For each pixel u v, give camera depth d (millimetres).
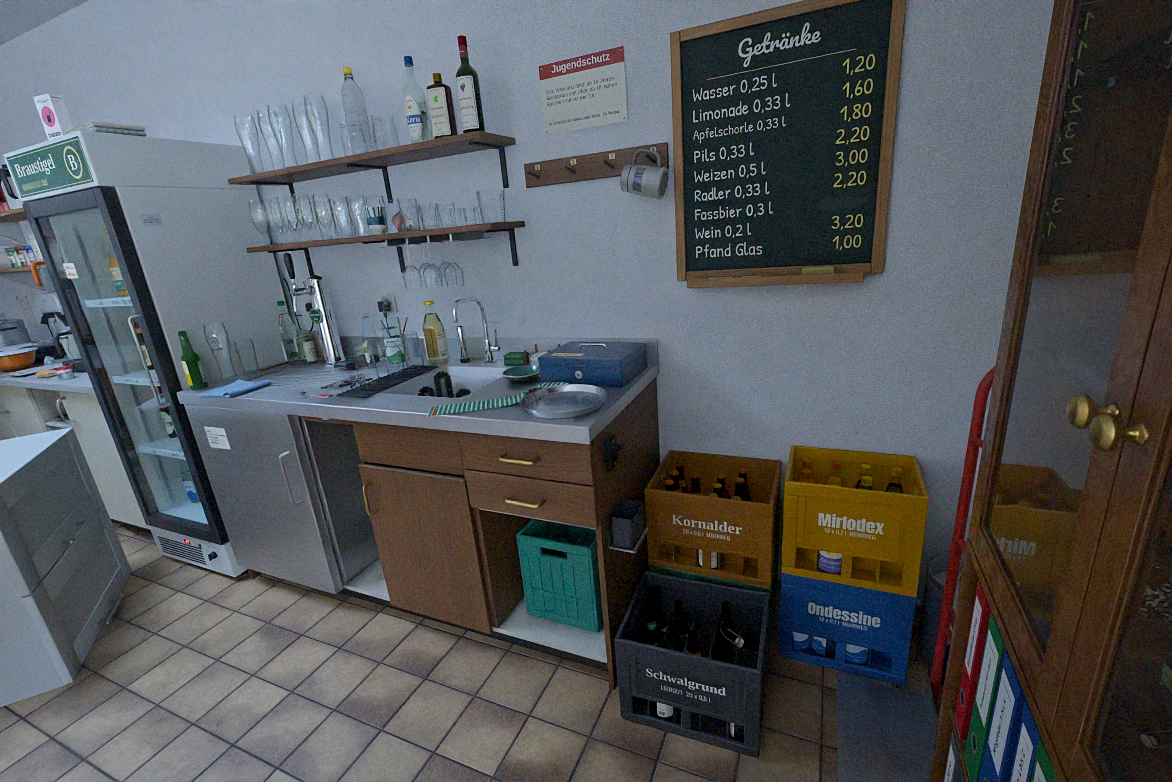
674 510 1682
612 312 1917
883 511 1458
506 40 1767
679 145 1625
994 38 1280
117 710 1770
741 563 1734
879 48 1364
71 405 2671
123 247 1951
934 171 1407
